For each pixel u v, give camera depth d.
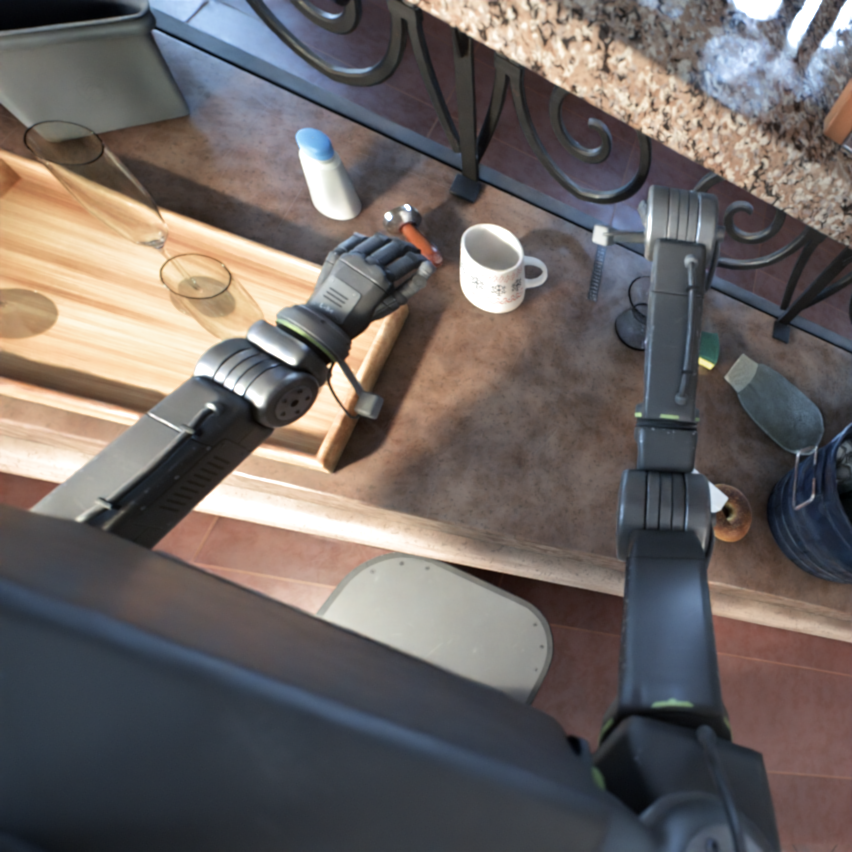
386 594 0.892
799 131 0.370
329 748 0.123
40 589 0.113
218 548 0.997
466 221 0.782
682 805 0.213
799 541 0.783
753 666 1.426
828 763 1.440
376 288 0.479
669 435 0.436
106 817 0.104
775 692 1.432
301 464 0.583
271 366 0.432
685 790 0.226
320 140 0.610
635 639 0.297
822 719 1.473
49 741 0.104
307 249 0.669
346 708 0.129
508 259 0.760
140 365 0.551
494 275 0.682
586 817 0.142
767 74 0.374
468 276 0.697
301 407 0.468
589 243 0.871
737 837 0.195
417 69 1.515
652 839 0.186
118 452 0.378
